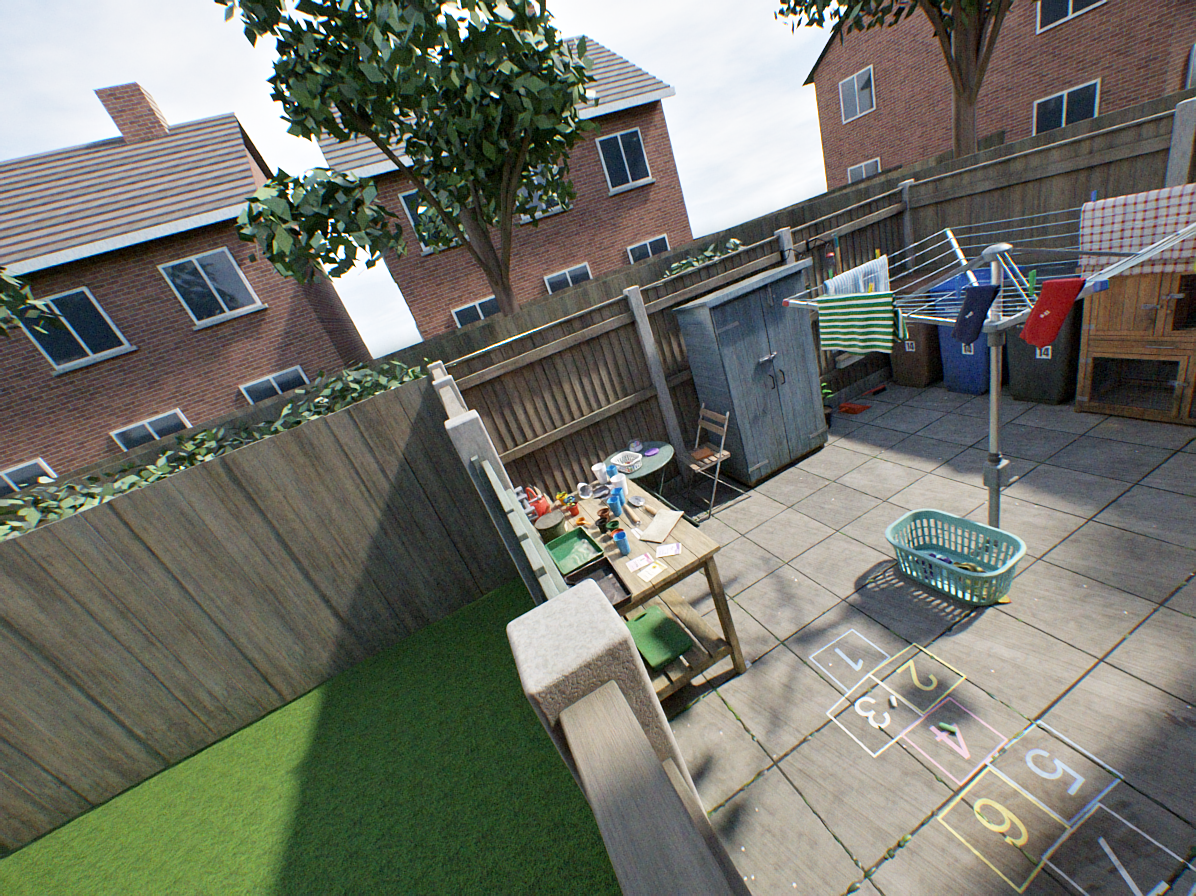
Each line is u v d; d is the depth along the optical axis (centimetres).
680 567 203.3
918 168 940.7
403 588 348.6
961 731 187.8
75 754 292.7
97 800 304.2
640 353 381.1
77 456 891.7
